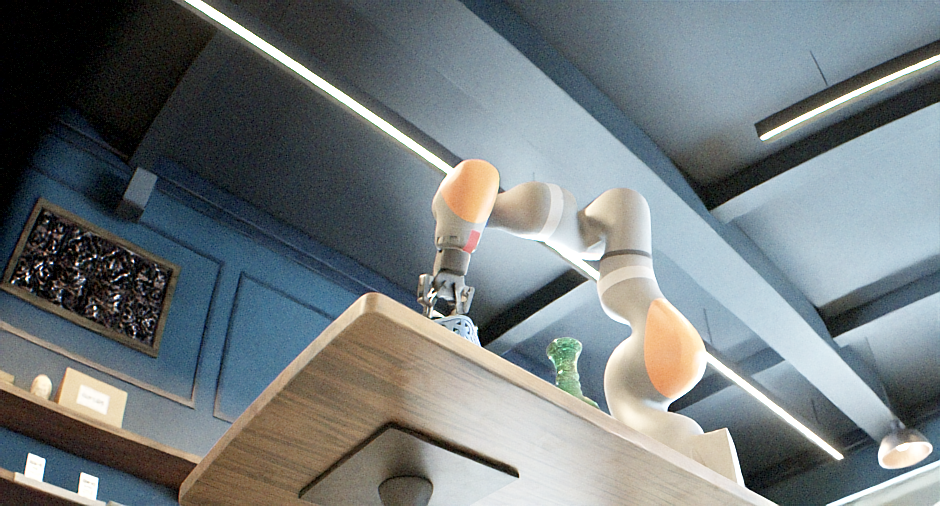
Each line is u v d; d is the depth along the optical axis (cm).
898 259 470.2
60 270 171.0
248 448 86.8
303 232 311.8
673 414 157.4
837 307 506.1
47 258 163.9
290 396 80.6
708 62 299.4
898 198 415.5
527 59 242.9
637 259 168.8
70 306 176.4
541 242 325.1
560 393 102.4
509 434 104.3
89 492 161.1
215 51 183.9
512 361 453.1
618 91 302.4
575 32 265.0
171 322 228.9
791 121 292.9
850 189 401.0
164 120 197.6
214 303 253.1
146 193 204.9
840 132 349.6
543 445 109.6
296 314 301.3
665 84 305.7
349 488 103.0
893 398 632.0
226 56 189.2
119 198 202.4
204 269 250.0
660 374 159.8
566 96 266.3
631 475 125.7
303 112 247.9
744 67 306.7
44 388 153.1
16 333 149.0
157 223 224.4
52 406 150.4
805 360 502.5
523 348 462.1
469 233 144.0
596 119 283.1
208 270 252.3
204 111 218.3
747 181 366.5
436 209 143.8
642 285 166.7
